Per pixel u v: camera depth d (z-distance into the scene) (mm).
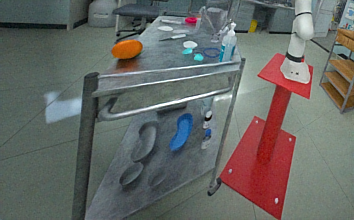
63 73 1134
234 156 913
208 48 701
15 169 649
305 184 887
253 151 970
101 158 754
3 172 633
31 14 1442
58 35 1510
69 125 845
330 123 1393
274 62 929
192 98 467
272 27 3426
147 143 706
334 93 1791
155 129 769
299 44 820
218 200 728
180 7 2644
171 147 714
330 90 1829
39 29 1517
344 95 1560
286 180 870
